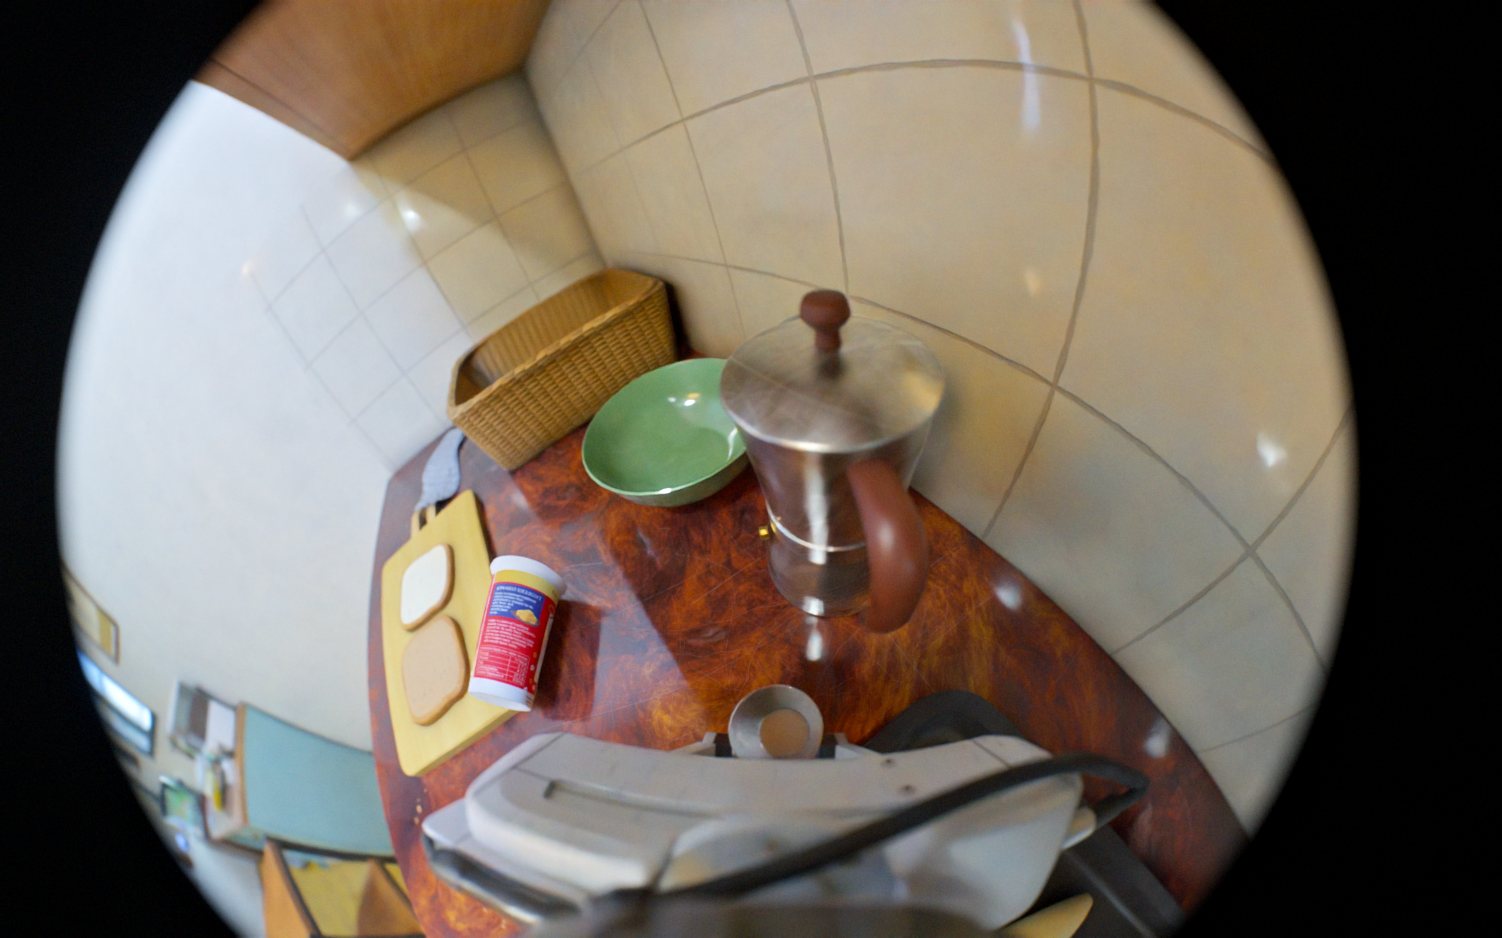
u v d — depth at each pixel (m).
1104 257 0.073
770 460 0.149
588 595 0.311
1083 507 0.142
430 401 0.595
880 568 0.108
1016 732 0.134
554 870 0.055
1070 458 0.140
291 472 0.451
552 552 0.354
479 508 0.430
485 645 0.222
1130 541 0.114
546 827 0.064
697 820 0.079
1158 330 0.064
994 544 0.229
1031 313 0.123
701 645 0.258
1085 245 0.078
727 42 0.130
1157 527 0.094
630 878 0.053
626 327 0.431
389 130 0.260
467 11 0.107
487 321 0.585
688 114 0.210
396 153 0.305
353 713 0.802
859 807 0.077
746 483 0.345
